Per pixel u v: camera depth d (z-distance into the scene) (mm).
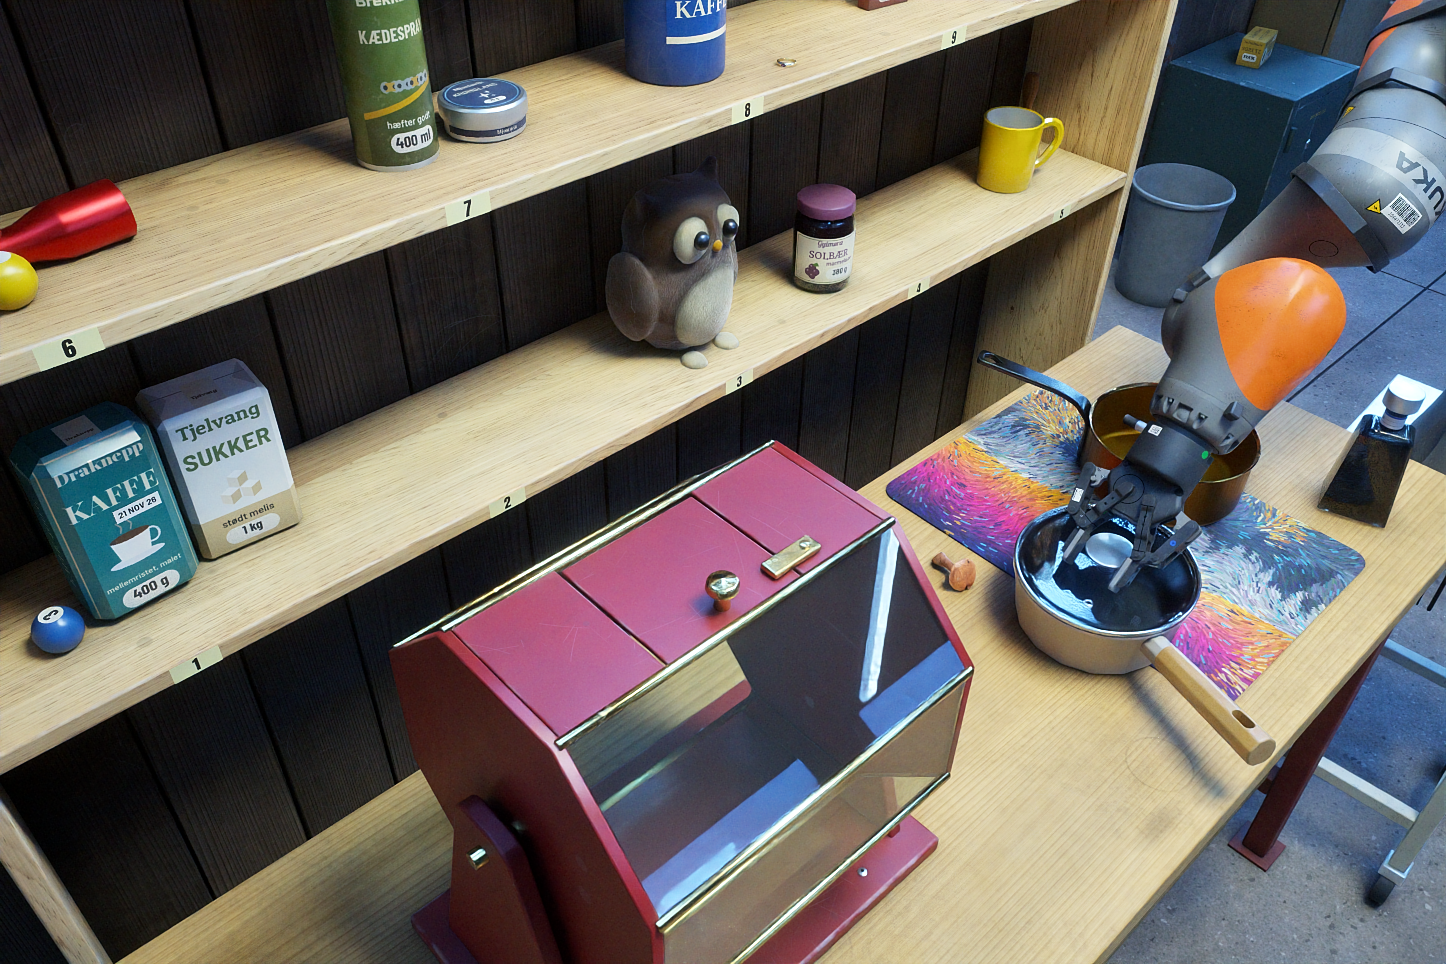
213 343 1032
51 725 874
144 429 896
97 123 880
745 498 859
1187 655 1268
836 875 855
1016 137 1542
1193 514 1409
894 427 1968
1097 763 1158
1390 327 3291
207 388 955
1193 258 3244
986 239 1495
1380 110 1158
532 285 1257
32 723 875
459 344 1227
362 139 917
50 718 879
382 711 1418
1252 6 3584
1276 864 1959
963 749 1168
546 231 1235
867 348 1783
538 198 1206
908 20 1235
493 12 1067
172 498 943
